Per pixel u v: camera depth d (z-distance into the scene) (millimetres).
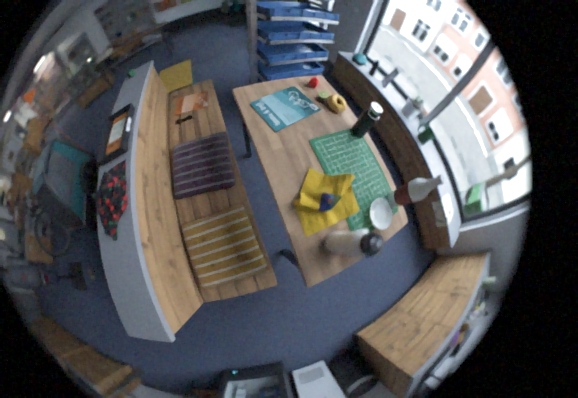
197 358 768
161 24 1569
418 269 961
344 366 546
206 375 672
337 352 757
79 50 1282
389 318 685
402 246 1085
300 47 1059
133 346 703
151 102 787
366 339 618
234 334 903
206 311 979
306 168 580
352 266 1078
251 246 716
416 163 1031
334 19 639
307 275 454
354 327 853
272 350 833
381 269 1036
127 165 492
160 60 2258
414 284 883
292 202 539
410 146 1056
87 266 1003
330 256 472
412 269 977
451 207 723
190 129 1005
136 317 301
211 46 2275
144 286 349
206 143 904
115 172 481
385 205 500
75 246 1068
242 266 682
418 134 963
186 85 1213
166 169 851
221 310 987
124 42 1460
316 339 852
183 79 1240
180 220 804
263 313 979
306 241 494
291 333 897
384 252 1089
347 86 1622
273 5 709
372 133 1522
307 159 592
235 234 734
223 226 748
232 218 760
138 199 505
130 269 365
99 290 919
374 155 595
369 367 437
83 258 1030
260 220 1240
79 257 1024
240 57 2042
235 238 725
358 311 915
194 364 729
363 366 446
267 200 1292
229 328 925
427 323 312
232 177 847
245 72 1873
